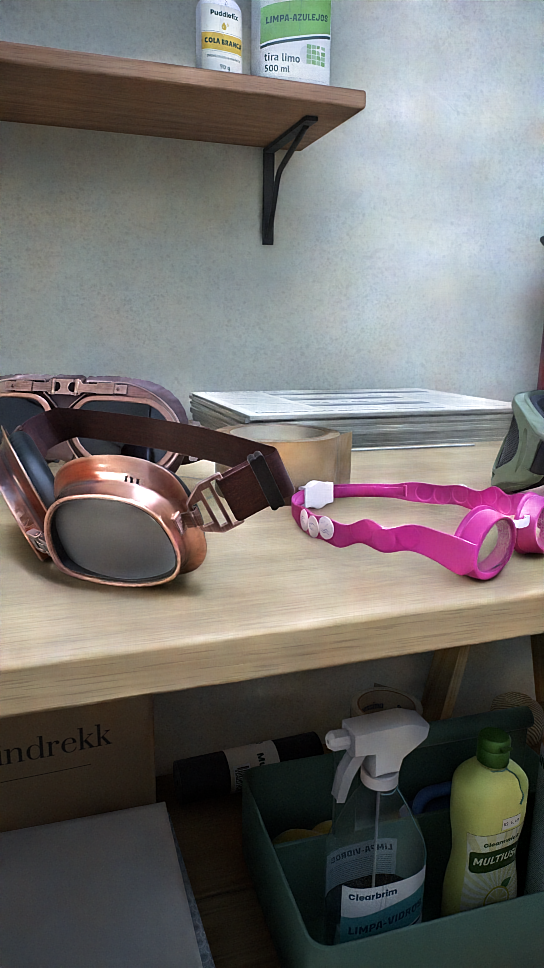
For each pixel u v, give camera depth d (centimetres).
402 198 104.4
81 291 92.5
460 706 130.8
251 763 89.1
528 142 109.1
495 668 131.5
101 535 32.5
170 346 98.0
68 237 90.5
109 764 77.8
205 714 113.2
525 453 49.4
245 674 29.7
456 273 110.1
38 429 45.4
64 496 31.6
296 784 81.1
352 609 31.8
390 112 100.8
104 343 95.0
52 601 32.3
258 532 43.7
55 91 73.6
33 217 88.6
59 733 74.6
